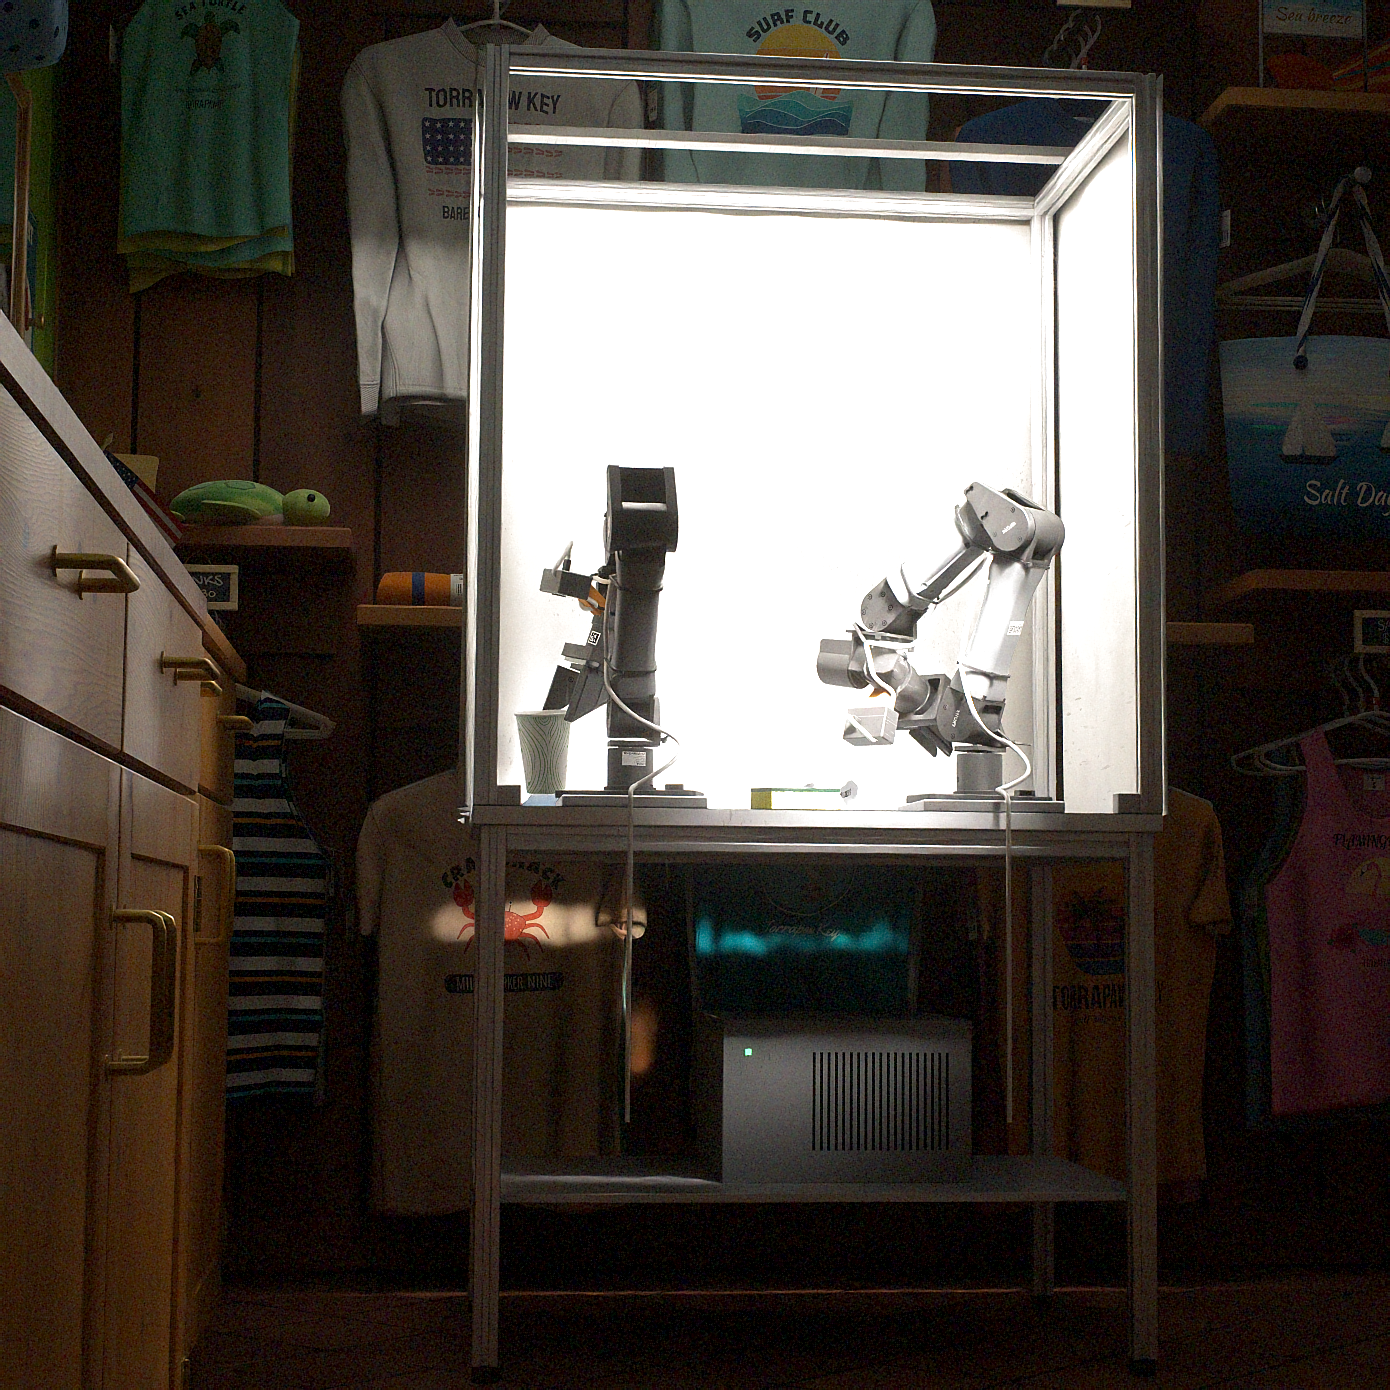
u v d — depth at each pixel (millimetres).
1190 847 4025
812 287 3857
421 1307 3672
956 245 3889
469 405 3170
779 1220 4114
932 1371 3185
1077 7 4348
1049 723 3791
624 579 3166
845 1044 3300
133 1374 1853
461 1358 3242
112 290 4147
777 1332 3470
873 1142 3291
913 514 3846
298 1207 4042
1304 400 4139
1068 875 4000
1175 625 3983
